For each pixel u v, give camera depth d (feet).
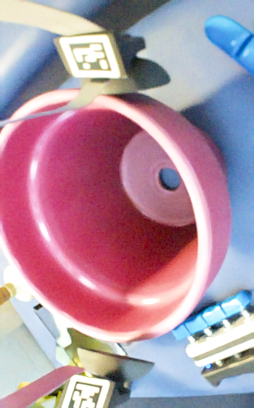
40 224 0.739
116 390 0.451
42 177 0.683
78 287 0.750
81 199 0.794
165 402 1.623
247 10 0.437
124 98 0.381
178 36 0.575
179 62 0.620
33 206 0.717
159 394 1.363
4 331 4.246
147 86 0.353
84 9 0.673
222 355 0.948
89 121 0.598
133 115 0.372
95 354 0.503
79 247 0.779
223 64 0.566
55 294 0.716
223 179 0.448
